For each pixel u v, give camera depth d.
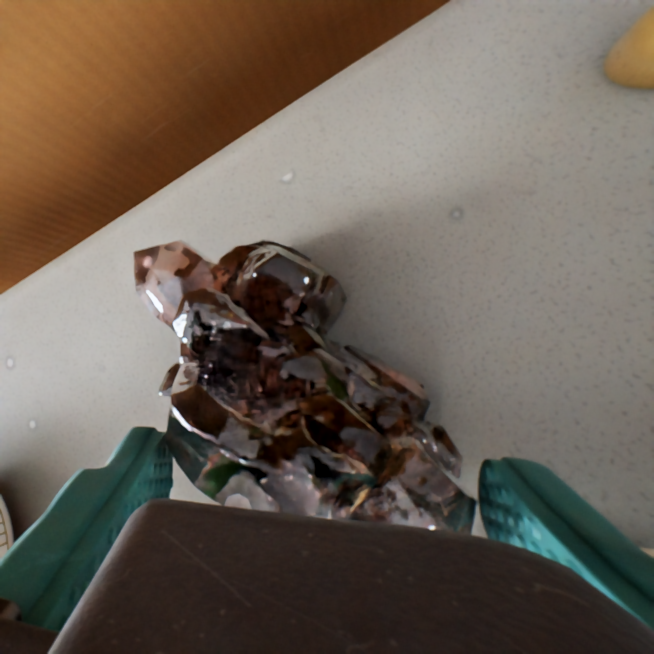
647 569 0.083
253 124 0.342
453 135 0.180
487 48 0.179
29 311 0.261
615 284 0.153
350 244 0.192
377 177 0.191
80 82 0.249
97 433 0.231
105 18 0.221
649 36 0.148
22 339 0.260
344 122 0.200
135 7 0.221
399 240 0.184
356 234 0.192
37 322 0.258
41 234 0.368
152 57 0.252
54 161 0.297
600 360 0.152
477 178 0.174
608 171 0.159
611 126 0.160
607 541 0.087
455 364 0.169
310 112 0.207
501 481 0.103
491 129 0.174
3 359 0.264
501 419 0.160
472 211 0.174
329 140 0.202
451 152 0.180
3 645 0.053
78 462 0.234
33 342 0.257
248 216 0.213
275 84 0.311
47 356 0.251
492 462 0.108
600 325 0.153
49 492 0.238
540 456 0.155
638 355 0.150
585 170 0.161
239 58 0.277
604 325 0.153
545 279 0.160
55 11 0.208
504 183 0.170
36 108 0.253
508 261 0.166
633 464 0.148
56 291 0.255
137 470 0.115
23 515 0.243
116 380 0.231
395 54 0.194
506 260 0.166
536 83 0.170
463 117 0.179
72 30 0.220
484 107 0.176
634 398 0.149
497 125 0.174
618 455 0.149
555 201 0.162
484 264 0.170
